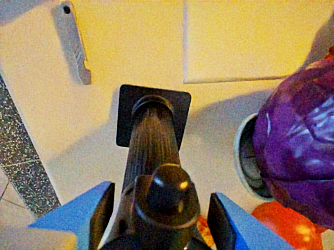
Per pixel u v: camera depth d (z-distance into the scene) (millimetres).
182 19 207
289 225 269
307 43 218
